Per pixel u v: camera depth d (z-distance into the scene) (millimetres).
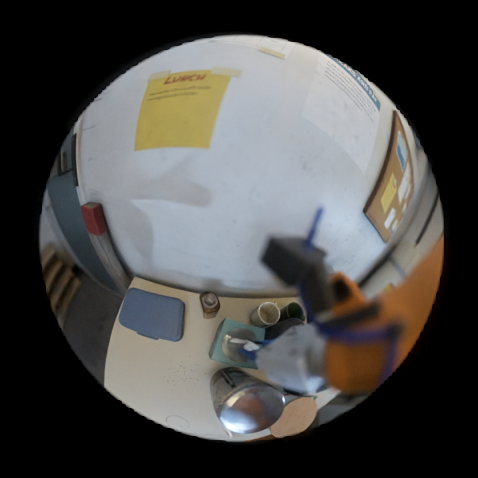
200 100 72
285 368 56
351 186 160
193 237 226
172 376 113
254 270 312
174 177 146
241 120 102
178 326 209
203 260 273
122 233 198
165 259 266
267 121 103
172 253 252
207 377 147
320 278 74
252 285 370
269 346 101
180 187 159
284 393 88
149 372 89
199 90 59
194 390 98
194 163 138
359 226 235
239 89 66
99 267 315
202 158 135
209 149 127
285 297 492
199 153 129
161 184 149
